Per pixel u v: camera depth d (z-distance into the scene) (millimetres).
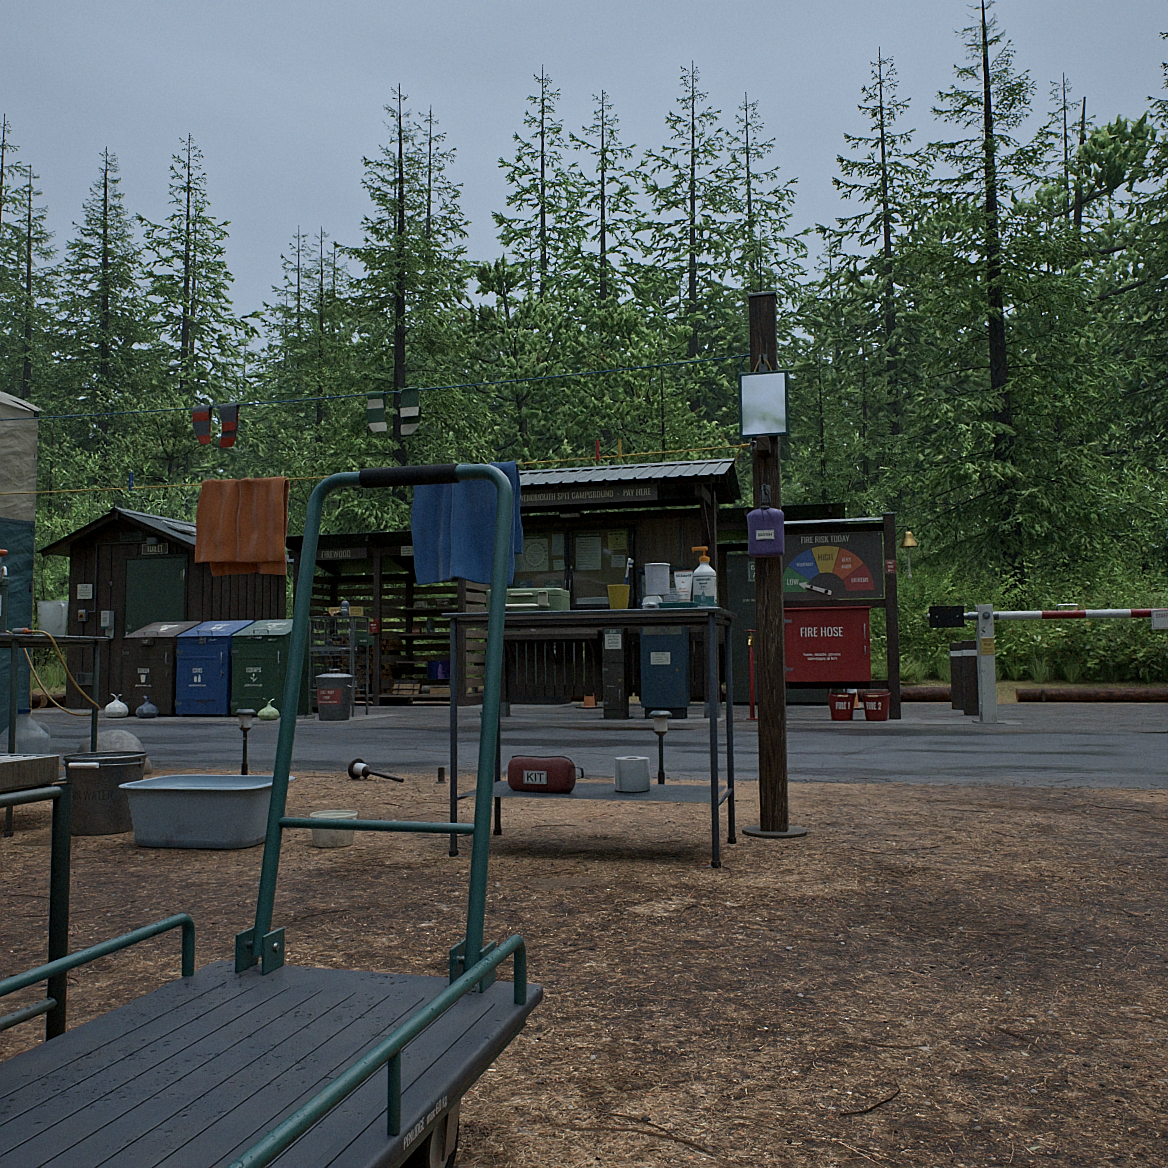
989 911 2357
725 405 31563
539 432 26949
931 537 17823
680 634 10267
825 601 10162
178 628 11943
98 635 13912
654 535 10749
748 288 32337
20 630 3651
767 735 3442
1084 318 24156
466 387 26794
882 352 28880
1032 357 23599
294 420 26251
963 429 16439
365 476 1489
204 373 32127
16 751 3703
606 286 29981
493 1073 1447
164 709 11589
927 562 18370
